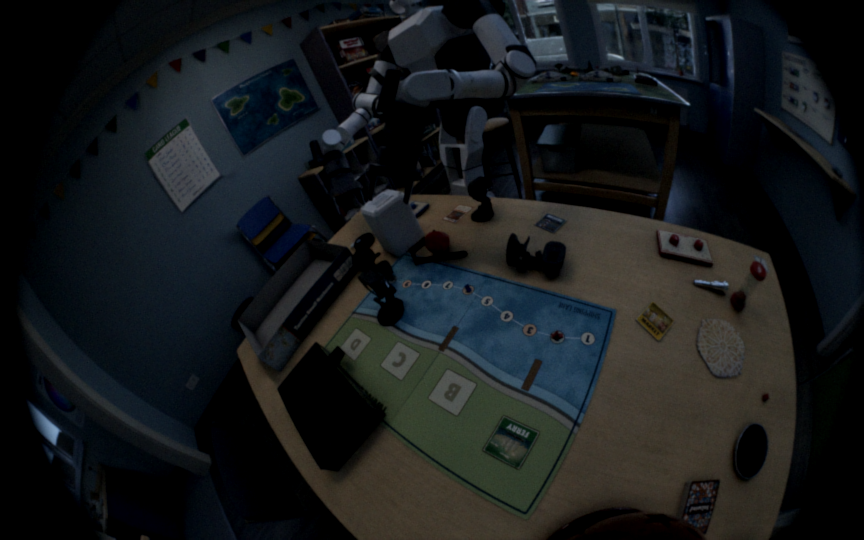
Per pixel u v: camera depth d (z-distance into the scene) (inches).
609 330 14.38
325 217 85.26
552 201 73.18
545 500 9.13
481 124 30.88
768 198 31.81
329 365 19.31
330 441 14.06
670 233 16.45
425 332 19.62
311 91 66.52
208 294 55.95
